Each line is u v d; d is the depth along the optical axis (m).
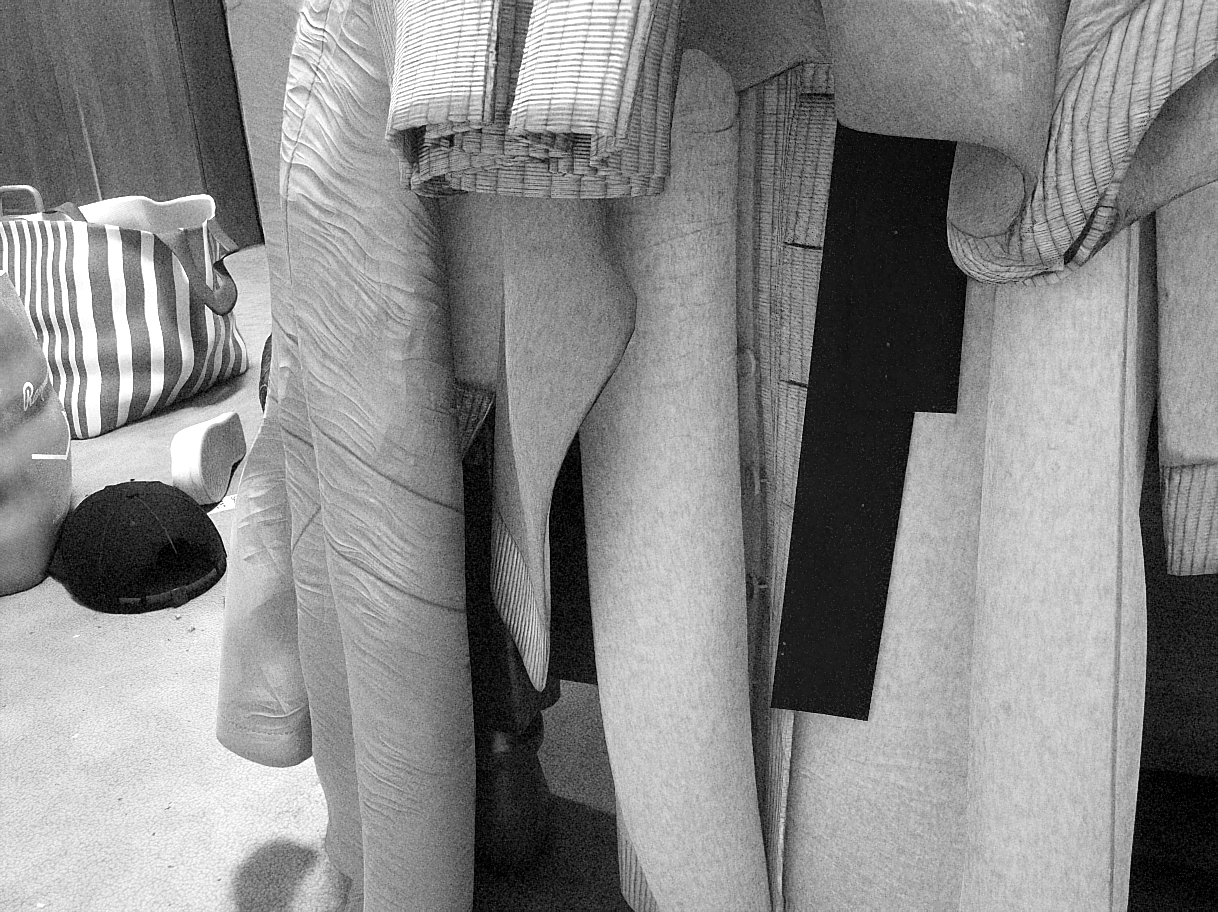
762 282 0.441
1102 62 0.275
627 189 0.367
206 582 1.098
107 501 1.091
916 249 0.395
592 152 0.298
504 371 0.492
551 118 0.277
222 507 1.311
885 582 0.440
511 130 0.294
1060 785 0.363
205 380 1.749
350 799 0.573
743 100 0.420
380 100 0.433
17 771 0.823
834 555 0.440
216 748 0.842
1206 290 0.365
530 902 0.672
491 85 0.302
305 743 0.607
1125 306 0.331
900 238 0.394
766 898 0.524
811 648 0.457
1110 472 0.341
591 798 0.764
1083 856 0.363
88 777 0.813
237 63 0.502
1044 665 0.361
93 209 1.794
